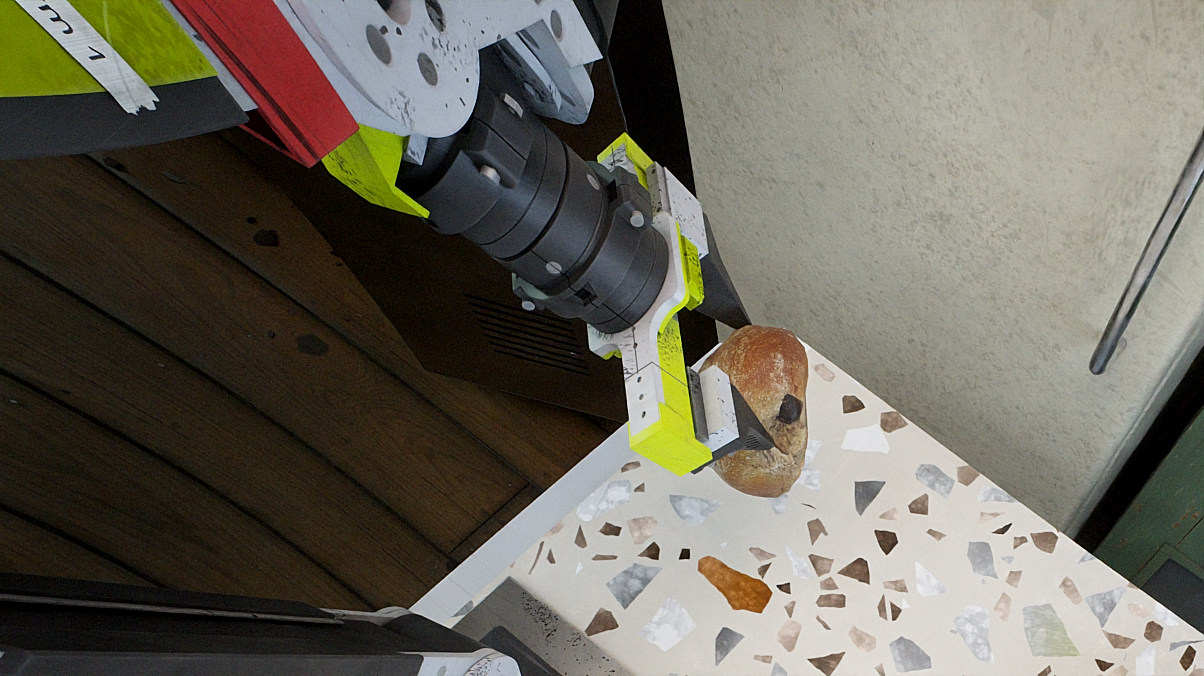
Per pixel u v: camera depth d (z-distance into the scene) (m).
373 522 1.508
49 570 1.416
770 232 0.861
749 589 0.623
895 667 0.616
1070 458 0.837
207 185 1.692
